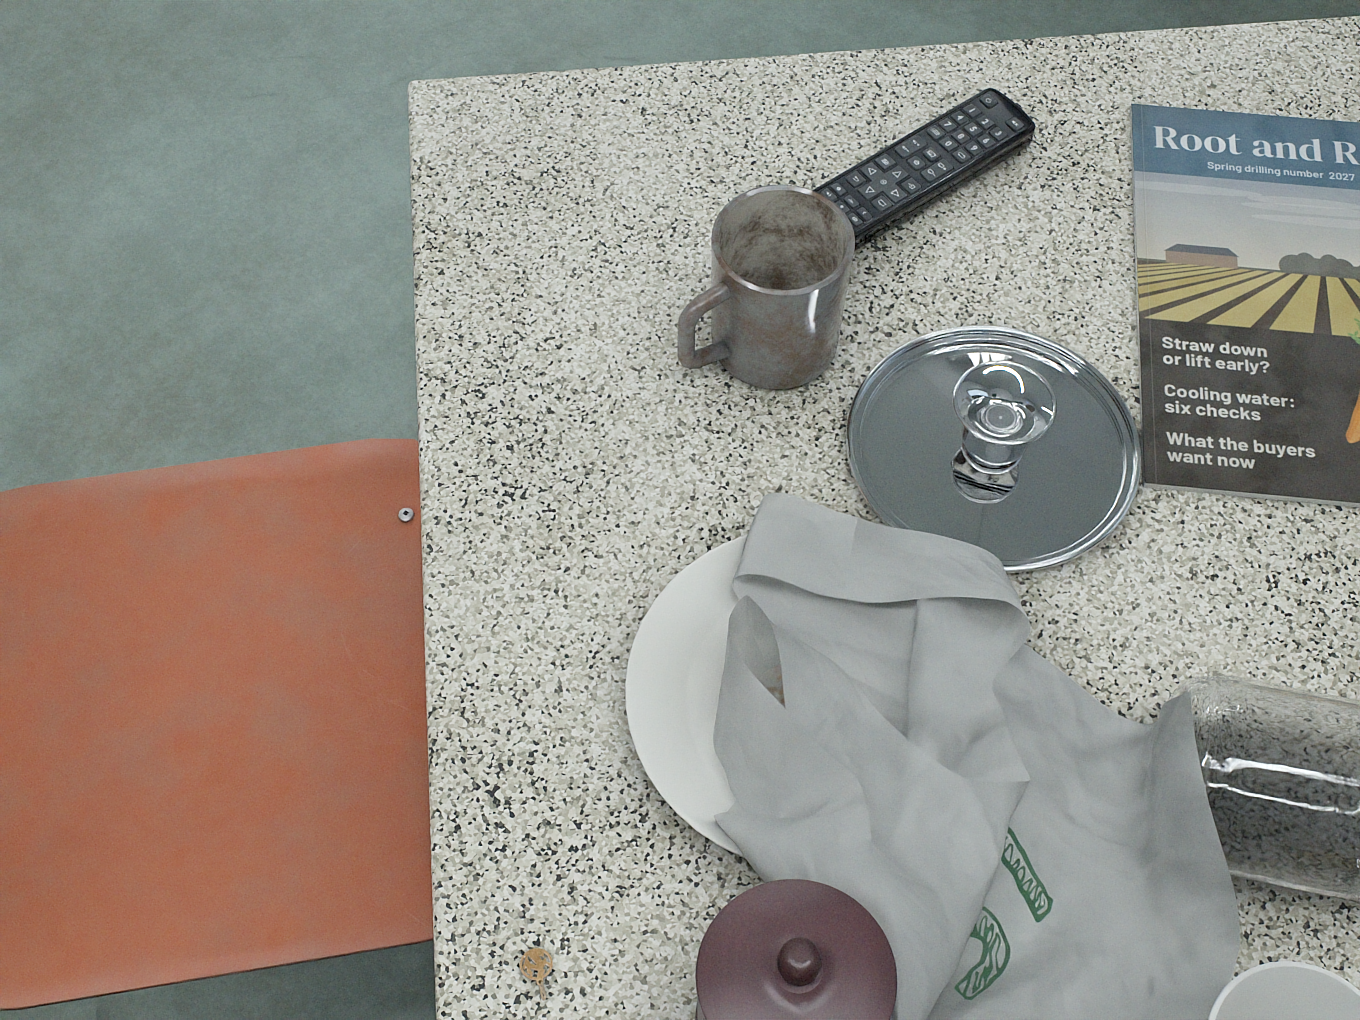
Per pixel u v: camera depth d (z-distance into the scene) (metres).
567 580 0.979
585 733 0.931
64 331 1.989
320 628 1.289
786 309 0.976
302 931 1.166
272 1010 1.594
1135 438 1.021
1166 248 1.100
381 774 1.230
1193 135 1.150
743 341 1.012
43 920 1.171
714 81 1.178
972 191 1.130
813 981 0.761
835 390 1.048
